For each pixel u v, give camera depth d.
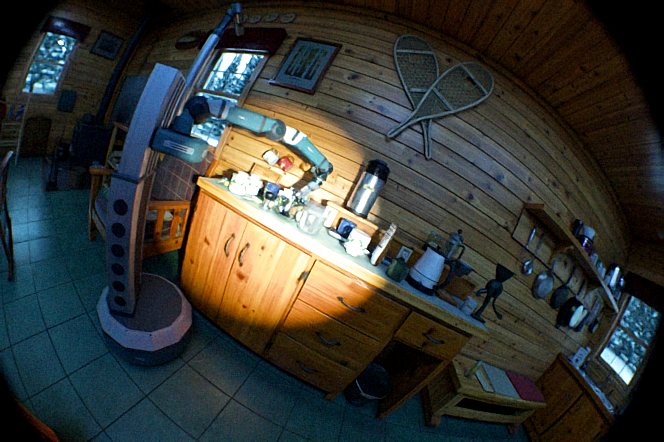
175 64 1.571
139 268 0.767
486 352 1.237
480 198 1.139
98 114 1.449
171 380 0.680
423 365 0.962
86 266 0.825
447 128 1.128
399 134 1.215
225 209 0.943
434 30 0.969
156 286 0.901
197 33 1.432
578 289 0.895
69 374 0.280
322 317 0.900
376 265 0.907
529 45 0.507
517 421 0.789
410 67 1.094
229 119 0.653
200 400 0.676
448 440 0.808
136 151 0.467
